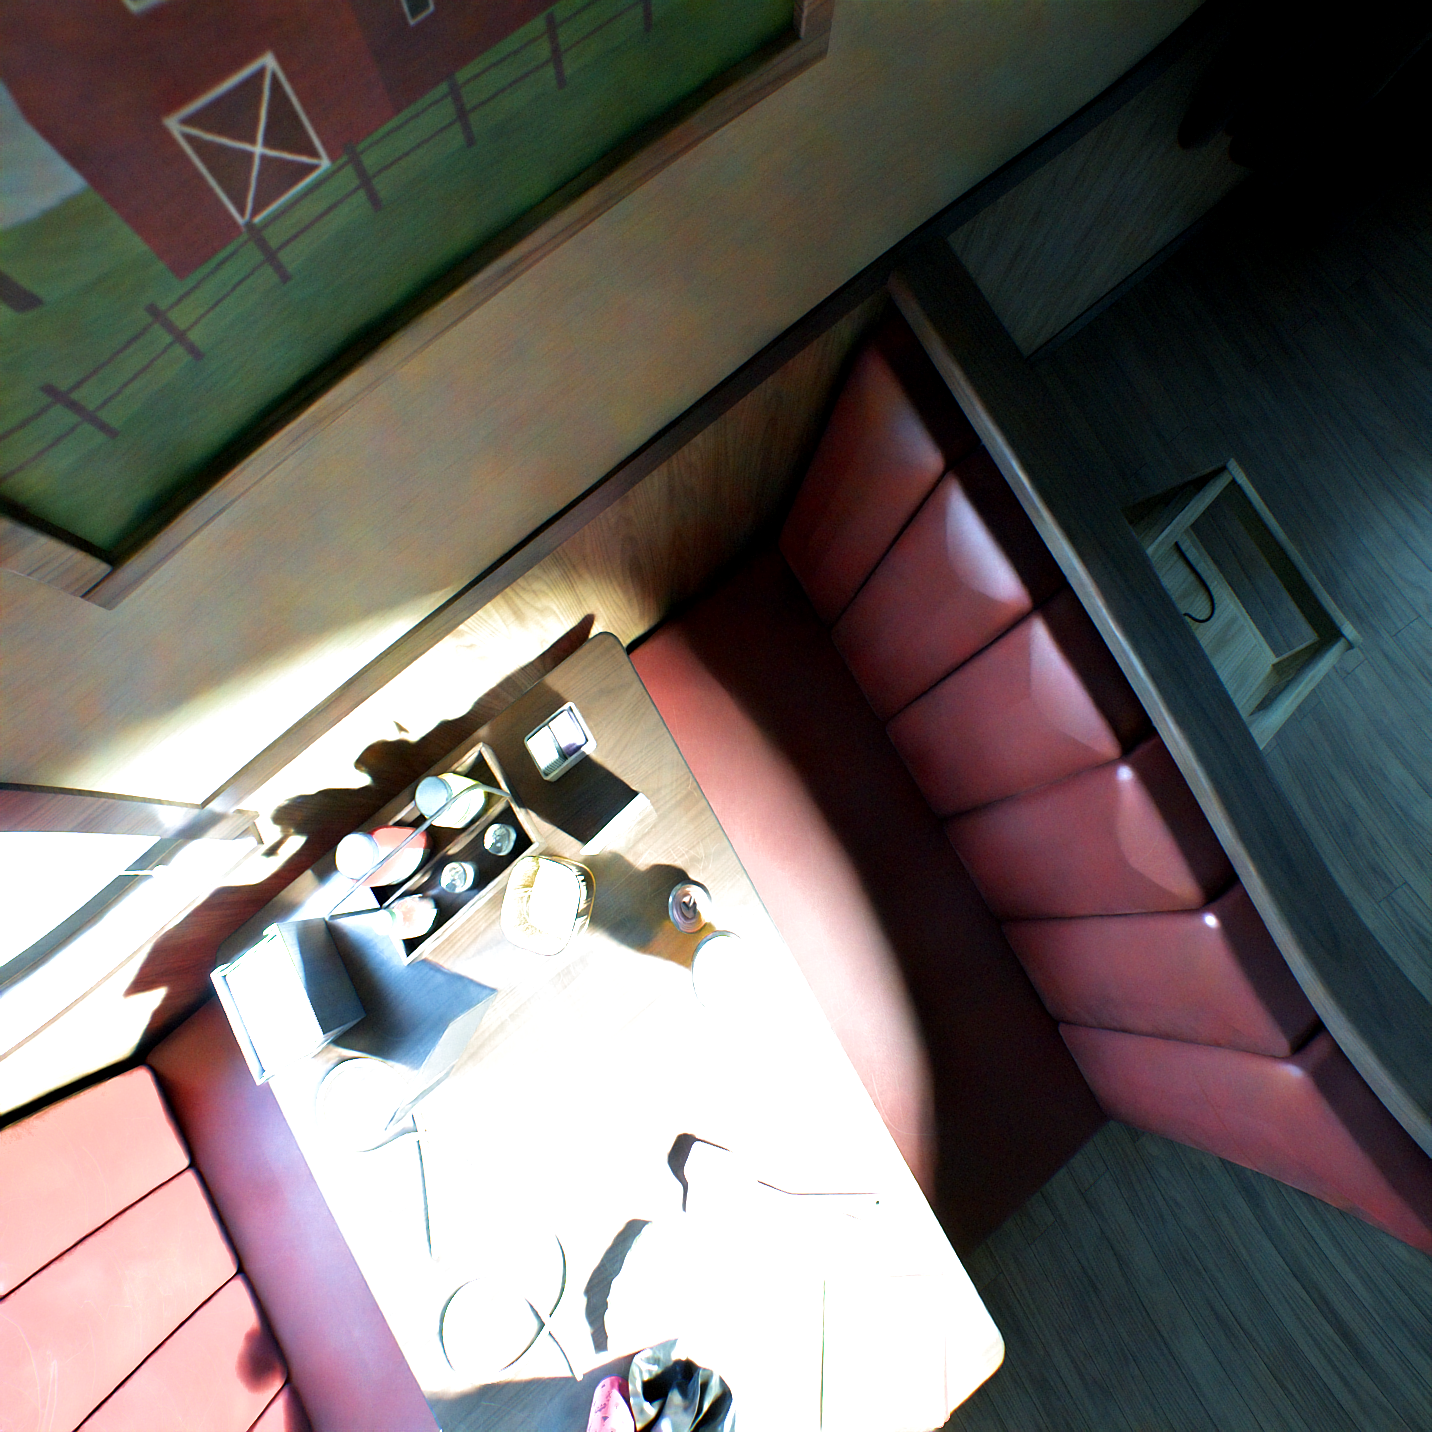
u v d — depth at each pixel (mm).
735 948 1040
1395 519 2049
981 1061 1447
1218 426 2081
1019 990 1470
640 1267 1101
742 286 810
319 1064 1169
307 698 874
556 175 514
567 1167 1152
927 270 974
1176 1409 1791
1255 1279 1823
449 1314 1119
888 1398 1107
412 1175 1150
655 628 1623
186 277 394
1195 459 2070
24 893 958
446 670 1074
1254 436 2078
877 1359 1114
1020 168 1006
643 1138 1157
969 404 969
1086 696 969
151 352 412
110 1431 1155
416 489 709
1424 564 2034
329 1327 1391
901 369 1019
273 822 1080
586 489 930
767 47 540
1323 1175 944
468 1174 1151
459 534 819
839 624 1480
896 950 1471
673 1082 1166
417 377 598
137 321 394
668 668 1545
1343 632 1276
